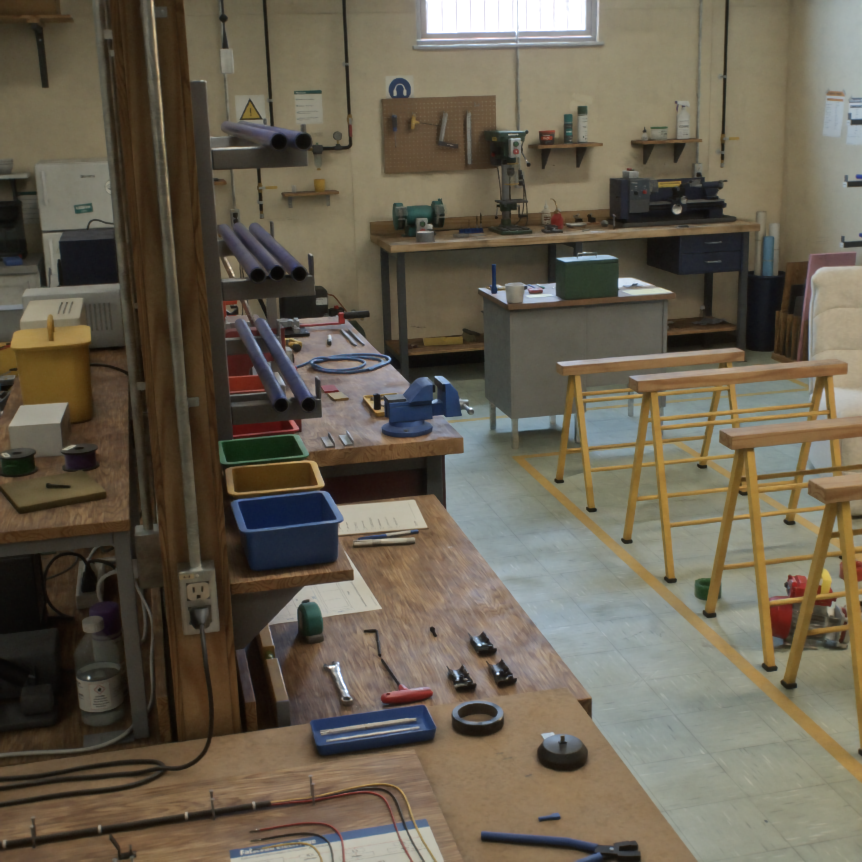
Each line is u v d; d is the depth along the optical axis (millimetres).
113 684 2063
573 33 8037
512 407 6280
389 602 2615
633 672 3919
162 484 1890
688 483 5746
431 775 1857
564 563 4830
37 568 2426
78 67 7365
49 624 2483
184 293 1825
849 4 7621
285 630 2494
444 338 7802
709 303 8584
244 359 3400
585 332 6271
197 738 2006
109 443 2347
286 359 2420
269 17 7545
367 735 1967
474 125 7976
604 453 6252
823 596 3948
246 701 2036
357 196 7939
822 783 3271
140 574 2248
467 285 8256
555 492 5674
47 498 1994
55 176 6893
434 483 3422
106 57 2039
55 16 6837
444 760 1897
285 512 2160
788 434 3913
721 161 8377
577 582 4641
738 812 3153
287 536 2011
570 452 6285
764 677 3859
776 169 8566
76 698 2172
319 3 7593
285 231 7888
